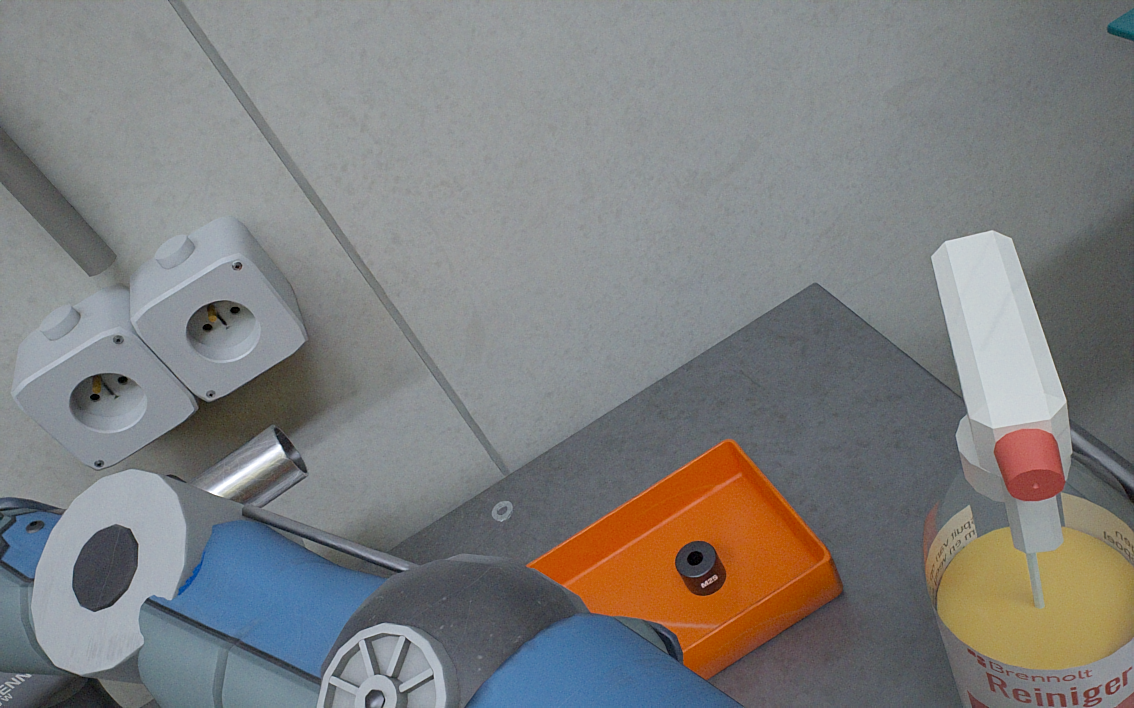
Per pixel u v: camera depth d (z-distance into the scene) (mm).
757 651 526
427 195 619
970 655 374
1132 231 875
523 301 686
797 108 682
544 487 678
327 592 126
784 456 610
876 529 547
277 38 539
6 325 569
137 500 139
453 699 102
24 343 571
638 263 703
